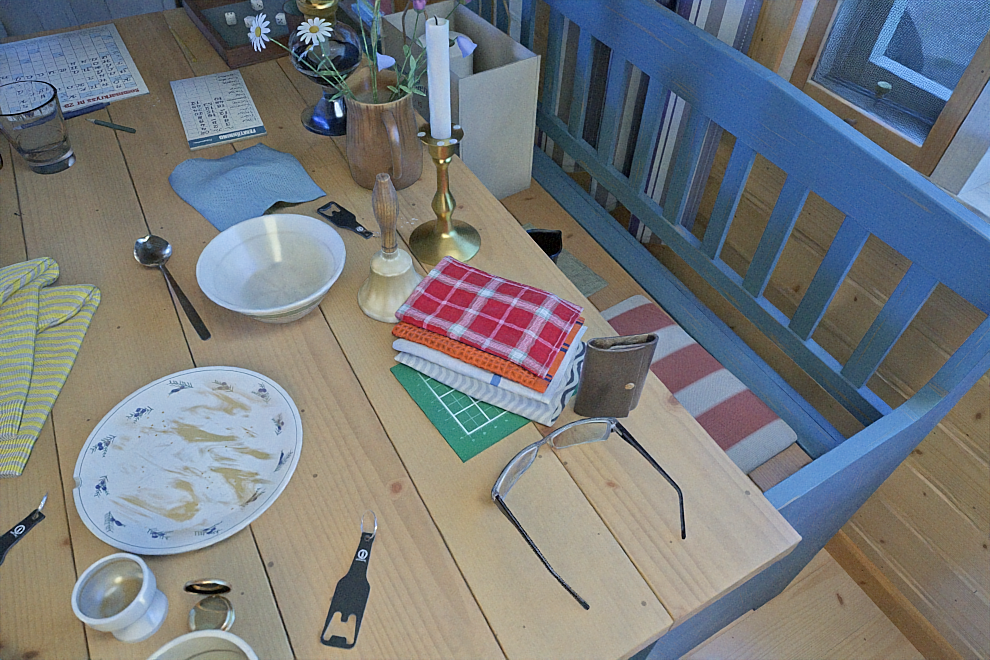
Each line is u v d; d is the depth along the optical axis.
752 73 0.868
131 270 0.758
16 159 0.892
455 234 0.788
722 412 1.010
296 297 0.716
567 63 1.324
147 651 0.491
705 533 0.568
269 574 0.532
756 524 0.575
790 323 0.973
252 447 0.601
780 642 1.221
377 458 0.606
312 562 0.540
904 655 1.214
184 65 1.077
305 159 0.914
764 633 1.231
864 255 1.042
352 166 0.854
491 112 1.182
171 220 0.819
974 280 0.711
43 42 1.107
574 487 0.593
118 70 1.053
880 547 1.232
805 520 0.833
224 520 0.548
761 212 1.199
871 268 1.039
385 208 0.639
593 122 1.430
